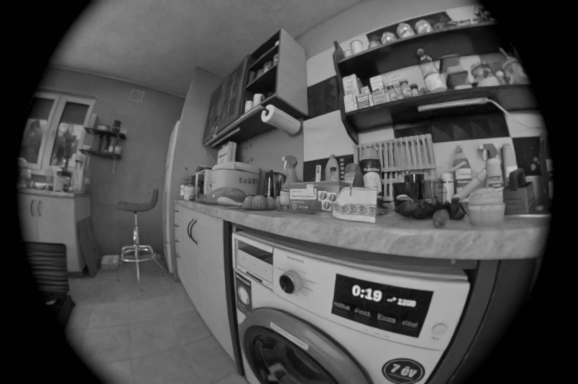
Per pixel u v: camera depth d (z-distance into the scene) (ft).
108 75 3.663
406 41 1.419
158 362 1.289
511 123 0.796
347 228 0.757
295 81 3.141
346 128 2.236
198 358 1.696
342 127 2.837
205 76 5.269
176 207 4.238
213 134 4.279
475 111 1.172
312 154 3.285
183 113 4.756
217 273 1.912
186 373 1.295
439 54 1.374
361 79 2.534
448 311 0.378
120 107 4.487
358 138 2.587
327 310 0.820
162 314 2.580
